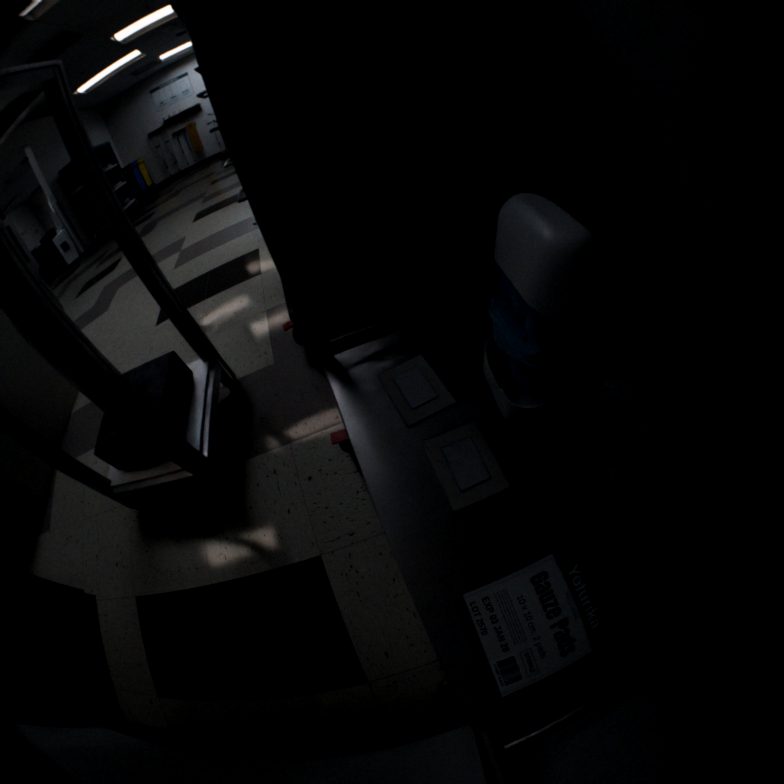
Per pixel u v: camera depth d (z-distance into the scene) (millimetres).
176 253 1815
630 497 299
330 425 817
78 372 323
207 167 4473
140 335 1271
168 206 3063
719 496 330
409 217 762
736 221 194
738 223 192
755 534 164
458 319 514
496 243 264
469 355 466
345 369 486
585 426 331
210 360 833
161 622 521
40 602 325
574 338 346
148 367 708
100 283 2009
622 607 226
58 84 150
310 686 439
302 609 550
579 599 245
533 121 455
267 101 354
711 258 263
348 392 459
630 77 211
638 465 286
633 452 291
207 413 725
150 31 1360
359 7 313
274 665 470
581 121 355
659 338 423
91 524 699
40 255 4677
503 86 455
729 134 130
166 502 734
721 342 292
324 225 701
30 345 818
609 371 409
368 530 644
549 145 324
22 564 569
